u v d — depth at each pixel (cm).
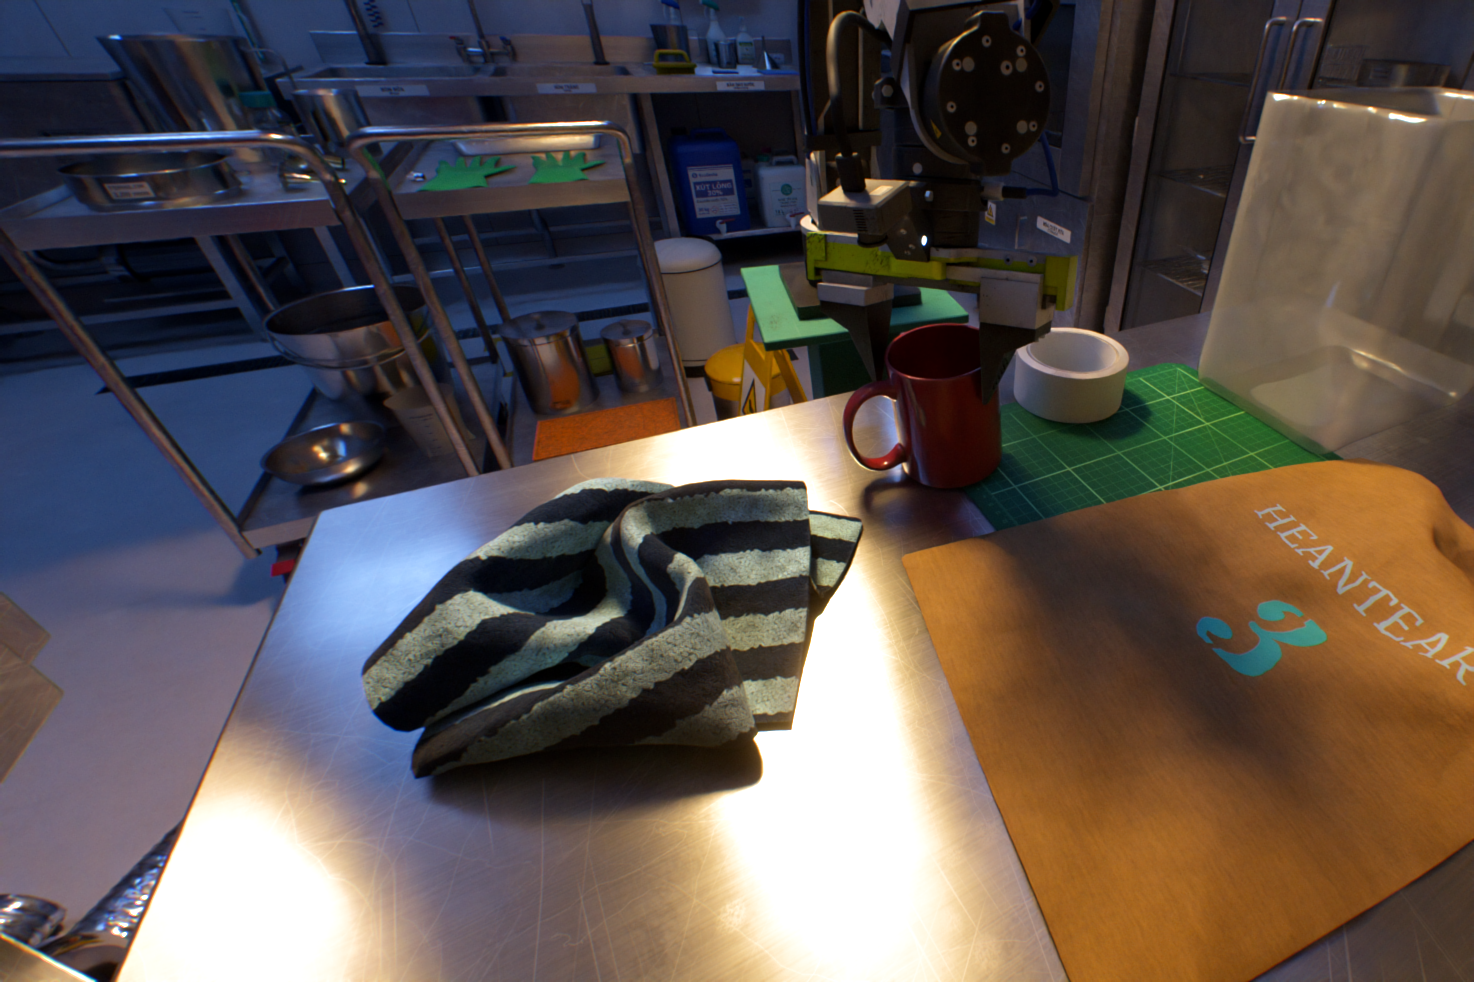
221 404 211.7
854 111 62.8
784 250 359.5
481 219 311.3
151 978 23.4
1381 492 46.3
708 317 230.8
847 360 77.8
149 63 127.2
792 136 360.0
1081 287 217.9
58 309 106.2
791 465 50.3
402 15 265.6
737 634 36.1
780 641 35.7
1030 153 219.9
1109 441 54.2
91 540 159.8
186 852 26.8
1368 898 26.8
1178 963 24.5
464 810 28.5
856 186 32.9
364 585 38.8
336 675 33.8
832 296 43.9
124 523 165.1
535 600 35.7
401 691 29.6
